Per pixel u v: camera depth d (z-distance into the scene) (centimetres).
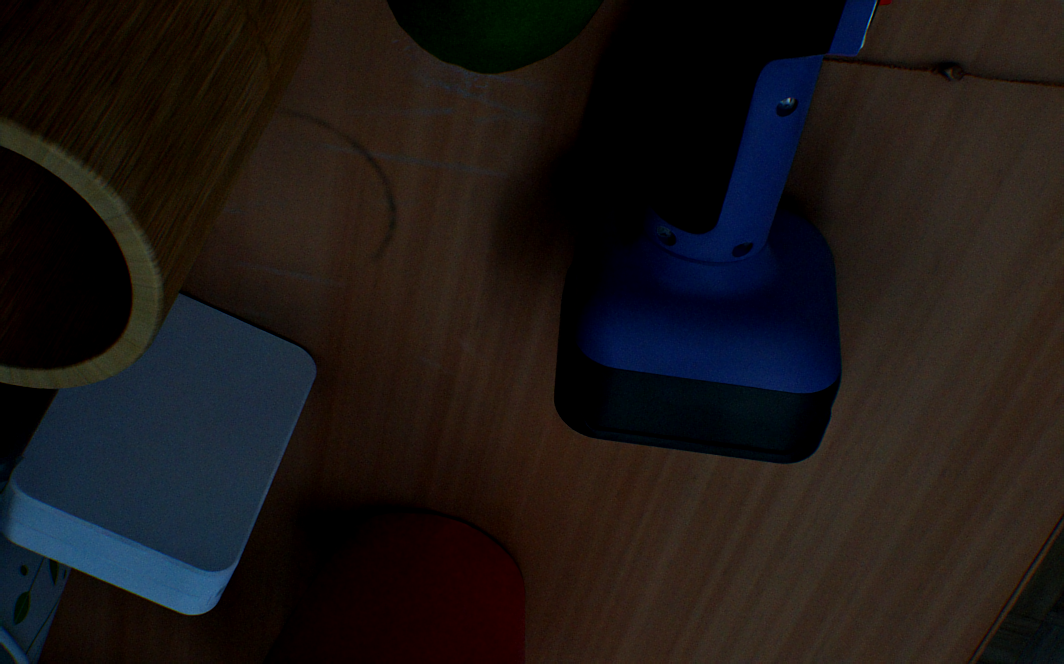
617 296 47.5
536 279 56.6
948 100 49.0
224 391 58.0
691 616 66.8
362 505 66.1
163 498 54.3
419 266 57.3
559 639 69.4
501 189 54.4
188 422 56.6
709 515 62.7
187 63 43.8
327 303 59.2
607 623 68.1
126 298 45.5
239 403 57.9
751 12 41.1
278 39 48.3
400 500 65.5
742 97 43.4
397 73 52.1
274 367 59.6
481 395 60.8
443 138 53.5
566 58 50.6
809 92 43.6
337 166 55.1
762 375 48.0
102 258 47.8
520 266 56.4
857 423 58.2
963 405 56.7
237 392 58.2
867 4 40.4
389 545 63.7
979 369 55.5
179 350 58.3
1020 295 53.2
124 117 41.2
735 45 42.8
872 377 56.7
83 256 48.0
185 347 58.5
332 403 62.6
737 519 62.5
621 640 68.6
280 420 58.2
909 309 54.4
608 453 61.5
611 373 48.4
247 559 69.8
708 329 47.4
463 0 42.7
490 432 62.0
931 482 59.4
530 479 63.3
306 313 59.8
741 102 43.5
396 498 65.5
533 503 64.1
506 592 64.3
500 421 61.5
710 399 48.9
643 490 62.5
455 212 55.4
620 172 53.0
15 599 58.5
